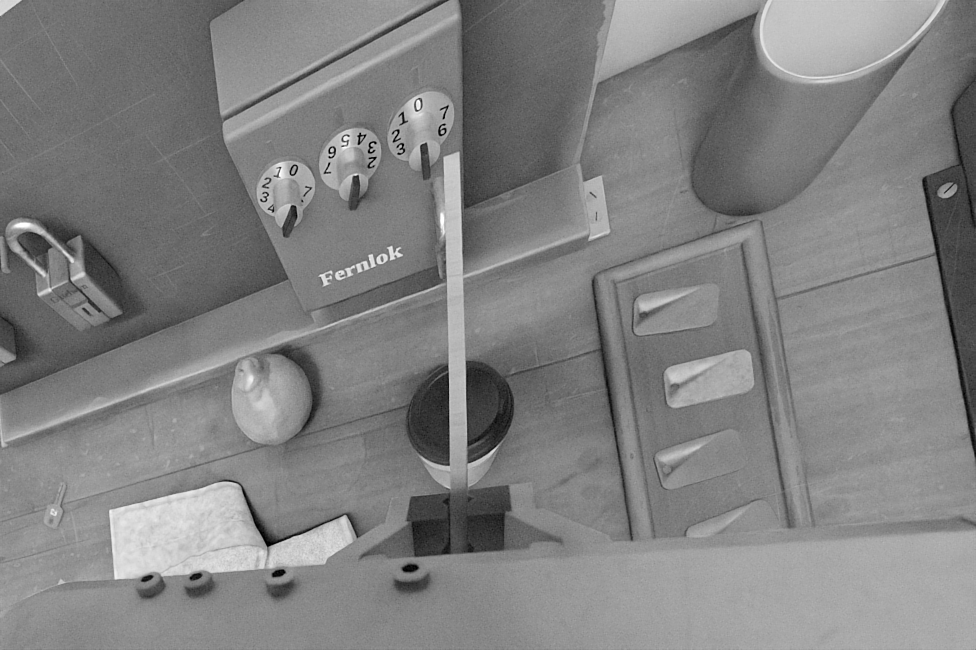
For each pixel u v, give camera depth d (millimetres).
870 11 296
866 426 341
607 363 385
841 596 64
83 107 311
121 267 431
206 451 512
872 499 339
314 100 259
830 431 347
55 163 342
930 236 331
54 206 371
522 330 413
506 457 416
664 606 70
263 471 490
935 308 330
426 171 275
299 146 281
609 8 293
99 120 319
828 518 347
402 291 419
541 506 407
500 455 418
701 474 365
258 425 435
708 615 67
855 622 60
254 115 267
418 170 281
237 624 92
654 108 383
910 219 334
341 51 252
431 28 237
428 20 237
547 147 371
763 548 73
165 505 522
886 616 60
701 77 374
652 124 384
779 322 350
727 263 362
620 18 362
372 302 428
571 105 344
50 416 558
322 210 321
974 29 325
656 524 376
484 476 422
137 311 482
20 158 336
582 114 350
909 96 335
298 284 380
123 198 371
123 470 546
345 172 281
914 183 334
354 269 372
